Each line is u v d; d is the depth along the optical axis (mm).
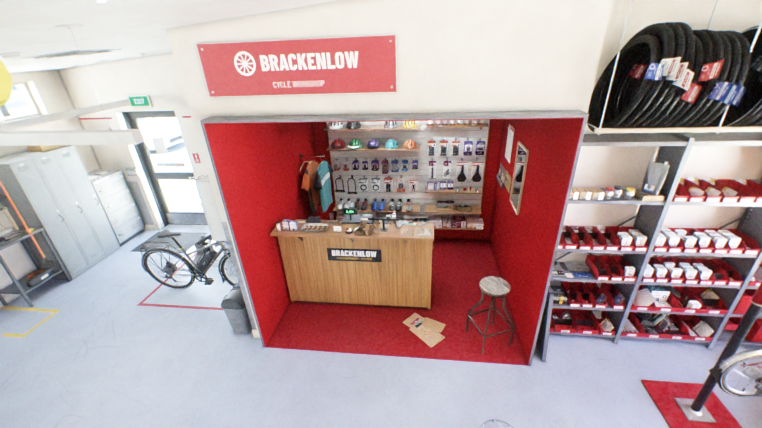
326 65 2524
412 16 2333
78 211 5214
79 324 4292
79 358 3807
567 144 2621
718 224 3326
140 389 3424
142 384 3475
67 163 5039
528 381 3335
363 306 4385
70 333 4158
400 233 3744
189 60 2645
